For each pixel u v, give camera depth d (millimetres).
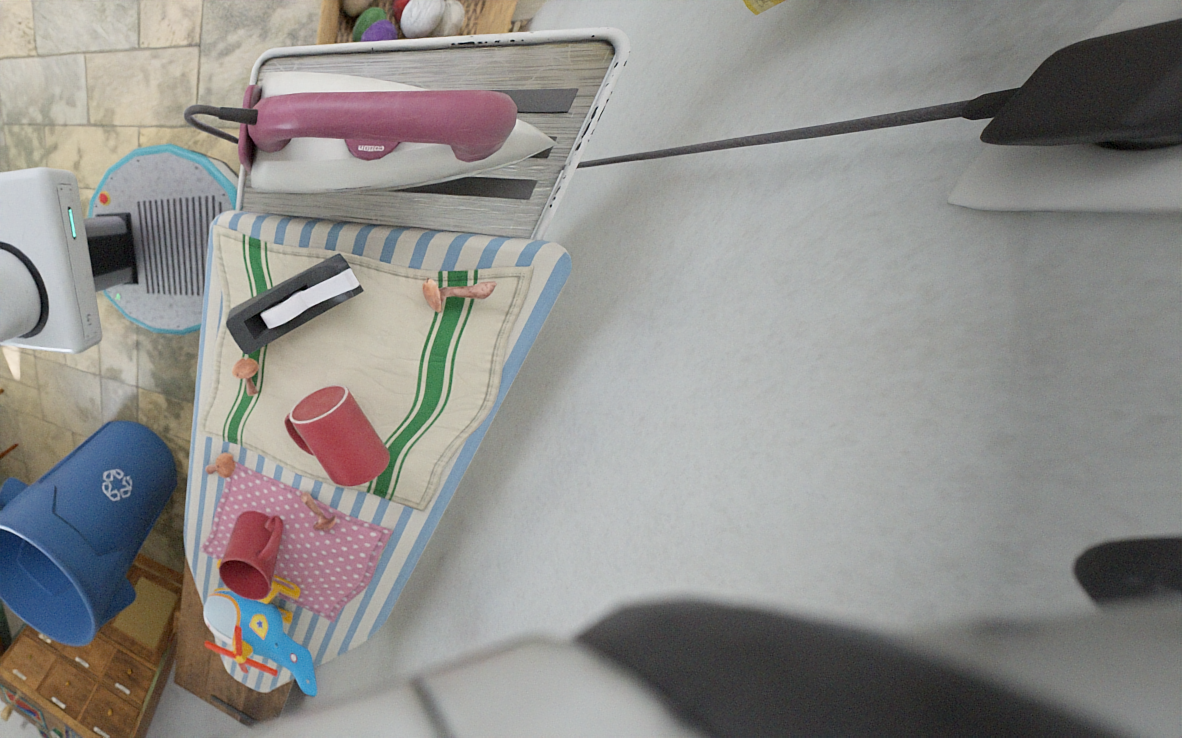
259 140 301
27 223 520
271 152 335
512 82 309
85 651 1799
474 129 230
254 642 552
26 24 1331
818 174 220
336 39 988
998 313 150
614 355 338
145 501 1576
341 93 247
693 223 292
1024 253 148
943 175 173
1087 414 129
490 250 342
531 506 399
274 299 400
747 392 229
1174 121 114
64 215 521
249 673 771
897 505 164
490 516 471
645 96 378
